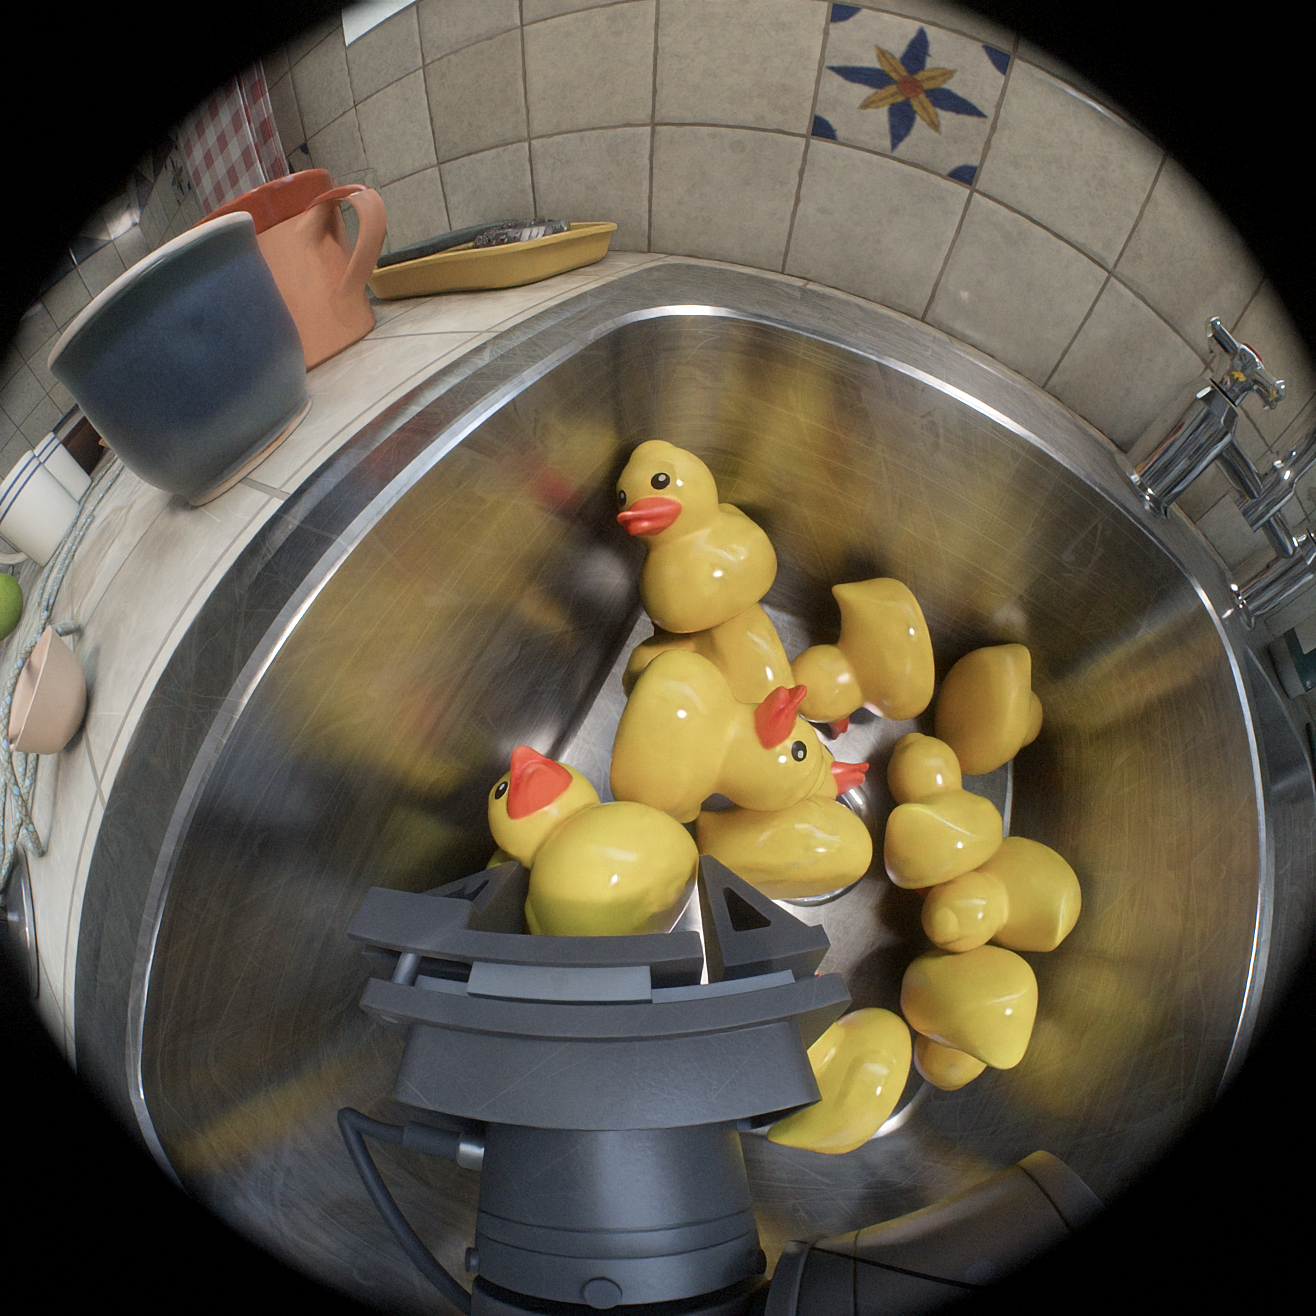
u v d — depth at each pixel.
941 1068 0.103
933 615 0.219
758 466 0.195
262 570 0.062
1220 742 0.068
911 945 0.180
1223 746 0.066
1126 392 0.118
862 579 0.225
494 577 0.122
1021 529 0.145
